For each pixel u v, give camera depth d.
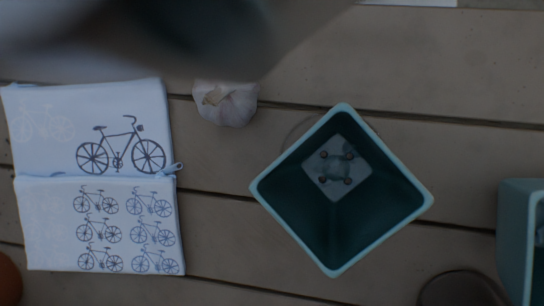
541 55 0.272
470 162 0.294
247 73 0.070
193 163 0.342
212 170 0.339
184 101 0.334
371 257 0.323
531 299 0.238
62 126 0.350
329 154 0.311
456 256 0.308
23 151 0.363
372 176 0.304
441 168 0.299
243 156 0.331
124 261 0.354
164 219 0.336
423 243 0.312
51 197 0.362
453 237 0.306
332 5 0.075
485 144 0.289
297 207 0.275
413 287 0.319
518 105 0.280
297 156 0.299
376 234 0.237
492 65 0.279
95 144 0.352
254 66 0.068
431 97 0.292
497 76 0.280
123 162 0.348
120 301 0.384
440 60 0.286
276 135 0.322
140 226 0.348
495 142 0.288
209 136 0.335
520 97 0.279
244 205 0.339
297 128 0.317
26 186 0.362
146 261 0.351
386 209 0.256
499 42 0.276
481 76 0.282
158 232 0.341
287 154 0.231
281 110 0.318
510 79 0.279
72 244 0.365
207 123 0.333
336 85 0.305
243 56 0.050
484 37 0.278
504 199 0.249
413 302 0.322
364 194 0.297
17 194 0.365
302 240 0.240
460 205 0.301
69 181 0.354
